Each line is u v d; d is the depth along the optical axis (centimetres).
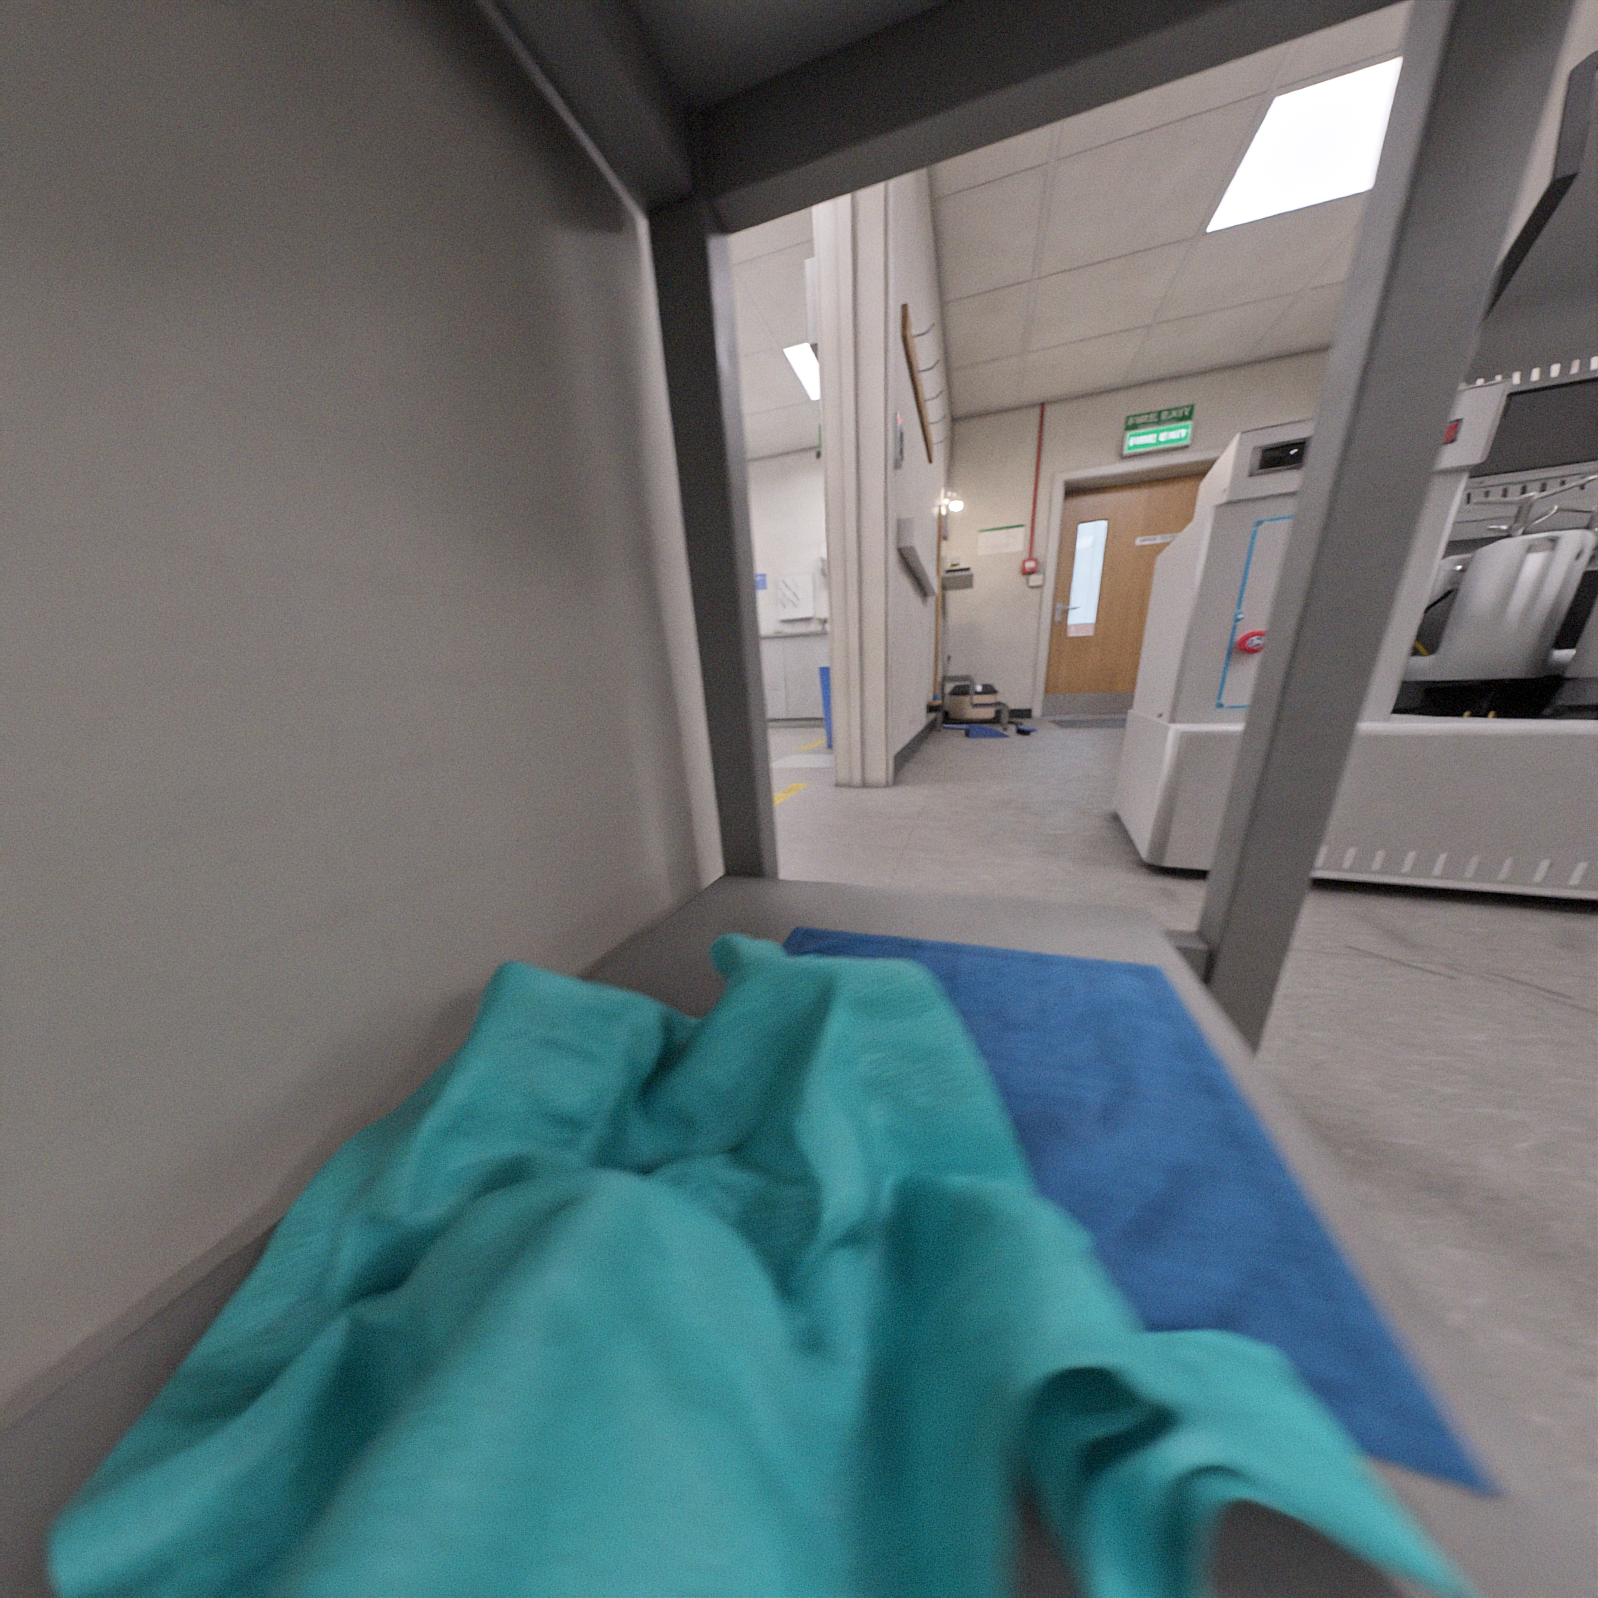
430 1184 14.6
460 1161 15.6
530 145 29.6
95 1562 8.4
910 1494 9.8
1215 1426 10.0
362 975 23.5
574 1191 12.0
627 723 40.6
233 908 19.2
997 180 189.9
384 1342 12.4
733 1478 9.1
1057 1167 18.0
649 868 44.4
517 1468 7.5
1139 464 341.4
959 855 99.4
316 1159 22.2
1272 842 33.9
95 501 15.8
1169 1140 18.8
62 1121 15.8
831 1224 13.8
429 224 24.6
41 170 14.6
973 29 26.3
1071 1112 20.2
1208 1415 10.3
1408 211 23.8
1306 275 243.3
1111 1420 8.1
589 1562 7.6
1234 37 24.9
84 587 15.6
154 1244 17.7
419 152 24.0
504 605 29.5
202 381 17.8
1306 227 216.5
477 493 27.6
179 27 16.9
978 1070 17.1
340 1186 16.0
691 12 26.2
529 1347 8.6
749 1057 19.0
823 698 266.4
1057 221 208.5
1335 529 28.0
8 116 14.1
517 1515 7.2
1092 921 35.8
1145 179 192.3
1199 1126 19.3
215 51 17.7
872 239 122.3
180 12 16.9
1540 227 58.6
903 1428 11.1
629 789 41.2
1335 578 28.7
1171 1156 18.2
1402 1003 50.9
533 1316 9.1
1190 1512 9.1
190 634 17.8
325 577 21.4
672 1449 9.1
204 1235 18.9
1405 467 26.5
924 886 85.1
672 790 47.2
